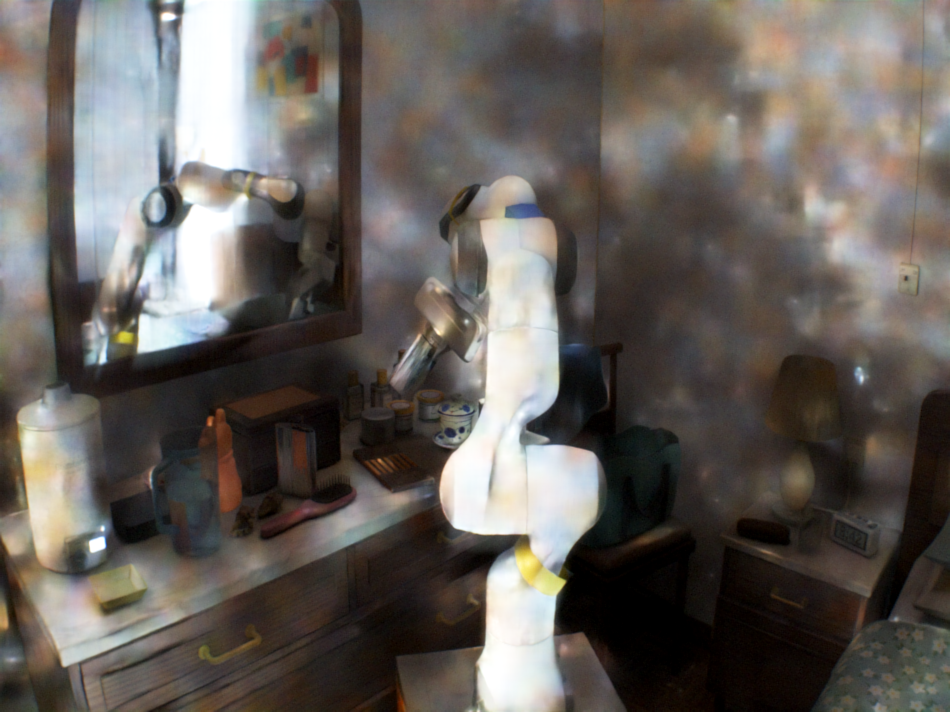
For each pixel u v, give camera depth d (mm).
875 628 1602
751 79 2294
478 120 2226
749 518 2144
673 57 2467
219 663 1225
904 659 1469
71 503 1131
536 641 1176
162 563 1231
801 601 2008
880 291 2112
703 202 2475
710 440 2577
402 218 2061
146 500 1372
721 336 2499
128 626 1062
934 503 2001
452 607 1673
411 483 1555
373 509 1469
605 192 2728
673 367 2639
